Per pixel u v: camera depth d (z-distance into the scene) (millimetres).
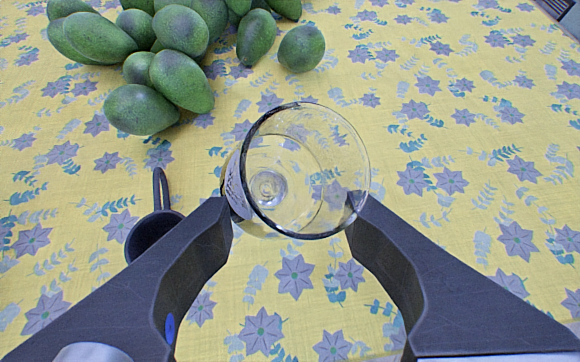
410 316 88
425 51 473
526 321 69
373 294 277
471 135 379
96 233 314
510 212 321
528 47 475
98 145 378
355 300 275
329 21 523
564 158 358
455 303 74
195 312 271
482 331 67
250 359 251
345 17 529
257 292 280
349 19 525
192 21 334
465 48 476
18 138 386
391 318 266
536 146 368
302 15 534
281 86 433
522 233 308
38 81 447
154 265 91
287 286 282
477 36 493
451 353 63
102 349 55
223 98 422
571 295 275
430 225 314
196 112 388
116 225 319
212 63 464
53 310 274
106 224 319
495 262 292
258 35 424
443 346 64
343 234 310
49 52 485
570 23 1704
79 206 331
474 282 80
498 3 547
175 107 376
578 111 399
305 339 258
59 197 338
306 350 254
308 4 554
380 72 447
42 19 538
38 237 312
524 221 315
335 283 283
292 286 282
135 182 348
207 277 115
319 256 297
